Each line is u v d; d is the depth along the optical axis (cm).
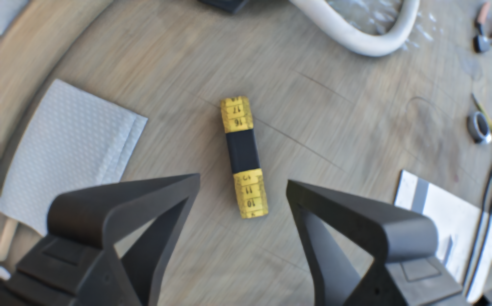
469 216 15.3
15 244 16.1
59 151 16.6
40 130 15.7
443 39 19.6
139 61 19.2
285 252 15.9
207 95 18.3
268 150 17.4
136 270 6.4
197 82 18.6
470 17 20.8
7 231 15.1
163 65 19.0
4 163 17.9
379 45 16.5
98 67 19.4
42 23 14.9
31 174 15.6
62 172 16.7
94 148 17.1
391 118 17.7
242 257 16.0
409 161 16.9
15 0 11.5
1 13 11.0
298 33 19.4
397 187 16.5
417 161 16.9
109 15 20.8
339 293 6.2
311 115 17.8
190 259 16.0
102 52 19.7
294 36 19.3
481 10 20.2
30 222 15.5
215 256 16.0
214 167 17.2
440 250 14.9
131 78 18.9
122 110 17.9
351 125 17.6
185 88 18.5
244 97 15.2
